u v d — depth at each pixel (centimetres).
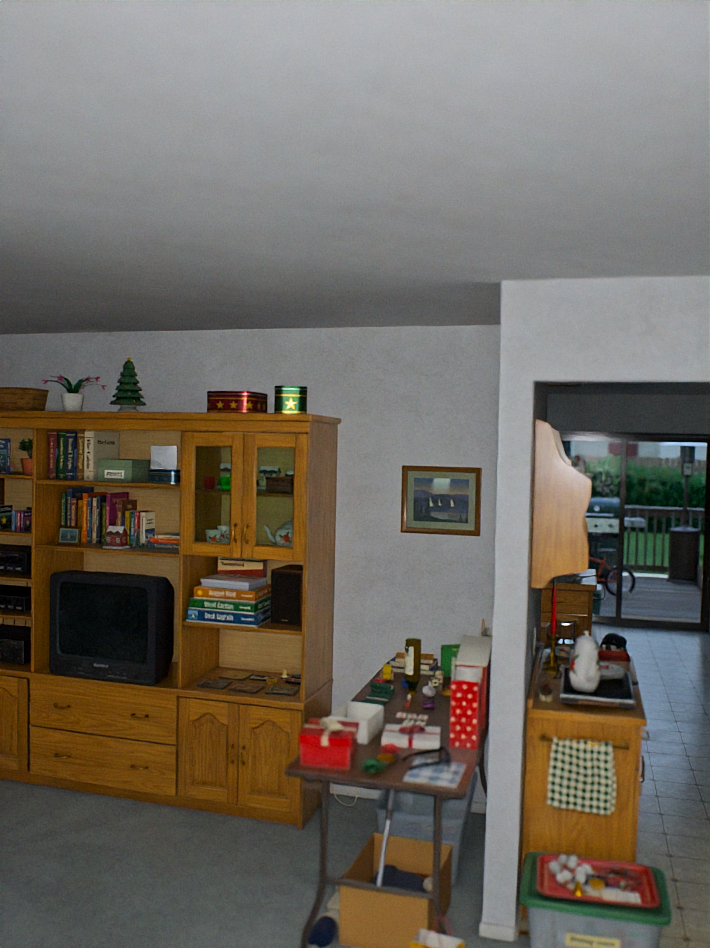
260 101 148.3
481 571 414.3
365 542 429.7
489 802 307.4
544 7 113.8
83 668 420.3
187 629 414.1
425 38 123.7
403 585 424.9
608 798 304.4
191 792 405.7
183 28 122.0
